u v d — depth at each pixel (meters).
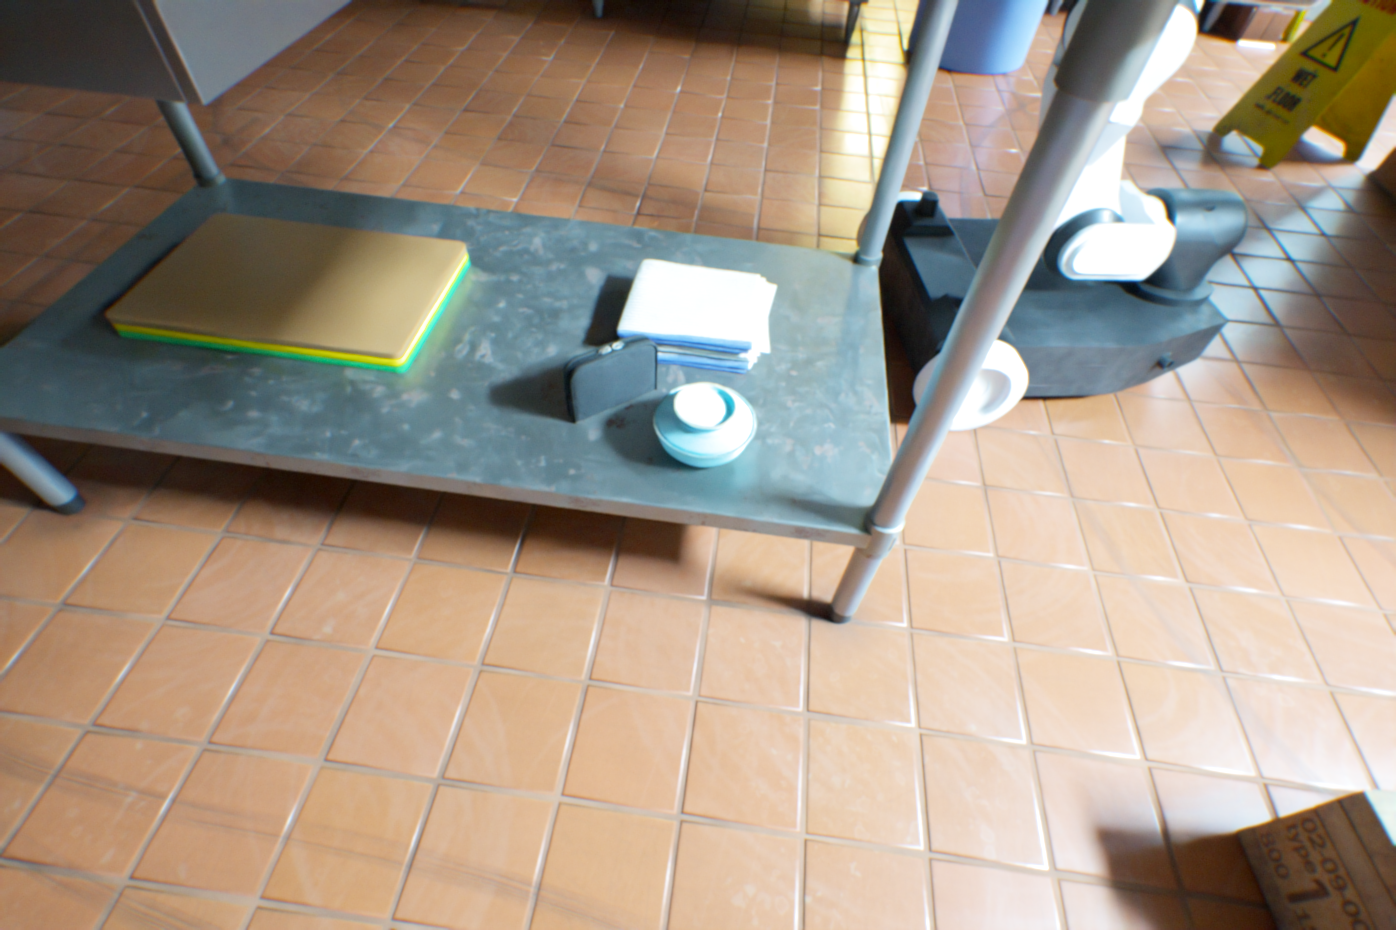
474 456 0.916
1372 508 1.290
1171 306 1.373
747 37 2.668
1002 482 1.278
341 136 1.982
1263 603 1.140
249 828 0.847
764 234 1.775
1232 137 2.325
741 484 0.911
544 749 0.927
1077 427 1.383
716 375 1.044
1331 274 1.807
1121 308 1.363
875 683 1.013
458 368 1.023
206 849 0.831
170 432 0.913
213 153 1.881
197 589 1.048
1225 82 2.649
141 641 0.992
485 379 1.011
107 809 0.852
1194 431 1.395
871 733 0.967
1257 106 2.217
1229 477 1.318
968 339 0.621
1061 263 1.288
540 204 1.807
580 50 2.491
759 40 2.655
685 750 0.938
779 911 0.823
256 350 1.008
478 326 1.086
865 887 0.844
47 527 1.103
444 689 0.972
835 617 1.058
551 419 0.967
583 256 1.225
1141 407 1.433
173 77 0.535
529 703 0.965
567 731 0.944
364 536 1.125
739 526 0.894
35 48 0.530
